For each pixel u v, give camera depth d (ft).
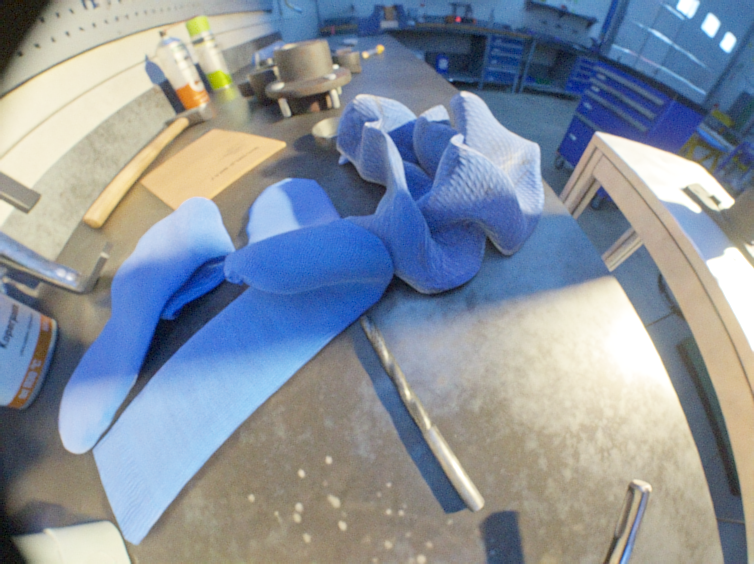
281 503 0.279
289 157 0.741
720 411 2.538
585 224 5.025
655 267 4.521
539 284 0.504
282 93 0.797
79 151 0.536
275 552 0.239
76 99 0.454
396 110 0.586
